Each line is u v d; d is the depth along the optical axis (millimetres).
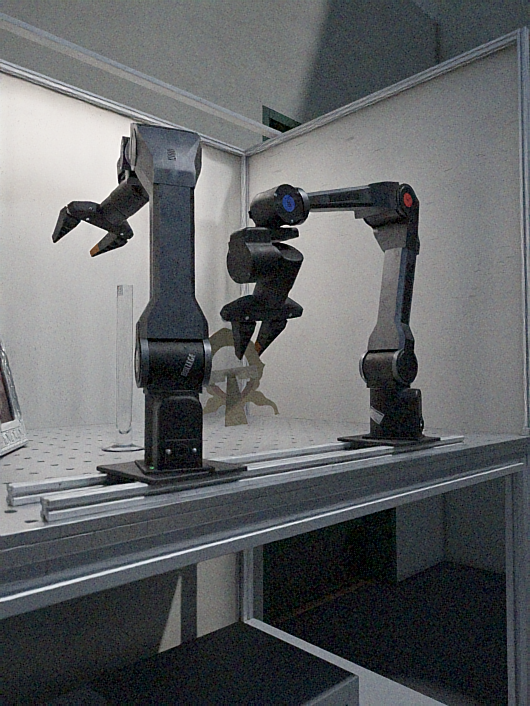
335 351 1695
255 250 762
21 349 1456
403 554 2921
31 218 1483
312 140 1793
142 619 1819
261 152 1962
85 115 1599
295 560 2562
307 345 1785
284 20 2390
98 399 1607
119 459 903
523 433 1251
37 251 1492
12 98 1462
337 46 2648
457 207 1425
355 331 1648
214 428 1454
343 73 2675
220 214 1936
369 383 987
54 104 1540
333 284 1709
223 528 647
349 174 1679
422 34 3221
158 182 663
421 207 1501
